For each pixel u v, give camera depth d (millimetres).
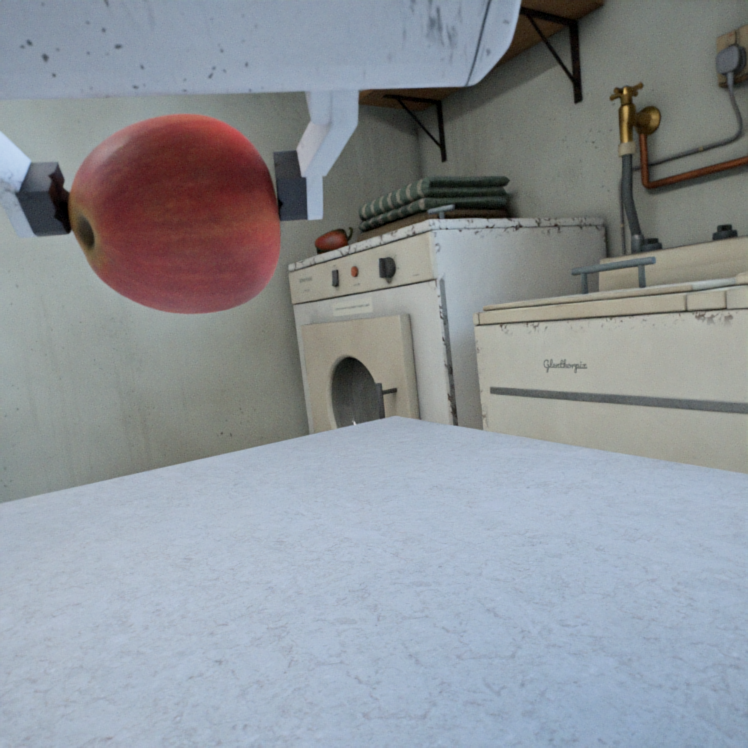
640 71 1178
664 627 287
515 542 407
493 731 231
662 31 1130
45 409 1285
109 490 681
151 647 323
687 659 261
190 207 168
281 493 590
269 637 320
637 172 1217
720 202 1091
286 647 308
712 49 1061
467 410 1084
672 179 1132
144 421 1396
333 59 151
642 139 1170
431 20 148
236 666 296
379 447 743
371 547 427
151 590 397
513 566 371
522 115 1443
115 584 414
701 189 1116
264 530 488
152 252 170
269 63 149
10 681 306
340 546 436
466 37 152
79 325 1313
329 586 373
